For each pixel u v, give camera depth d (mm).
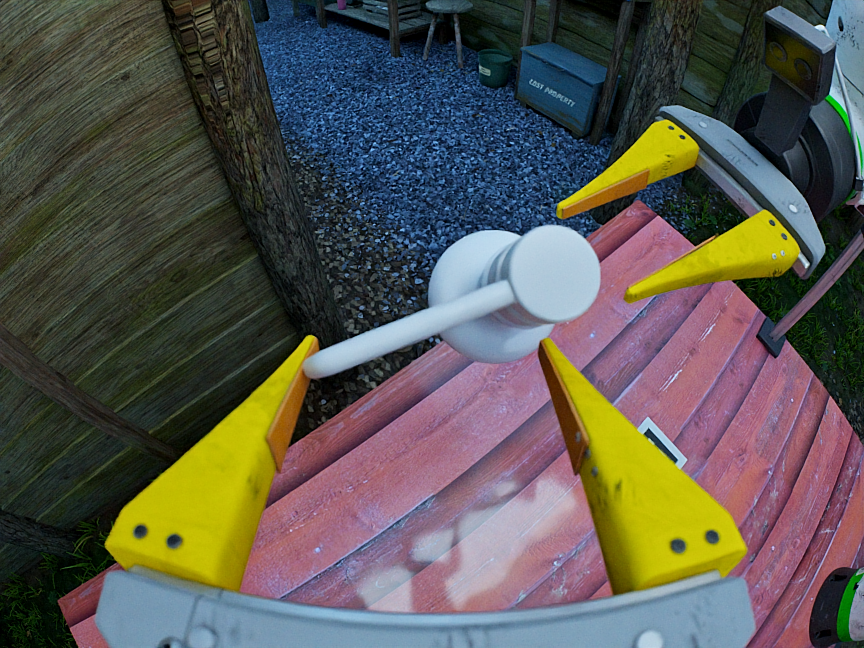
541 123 2072
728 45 1182
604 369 567
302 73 2480
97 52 343
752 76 1136
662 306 620
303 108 2193
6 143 314
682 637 51
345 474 501
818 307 1444
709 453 492
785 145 161
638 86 1121
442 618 70
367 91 2274
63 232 484
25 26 217
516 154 1910
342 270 1551
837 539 374
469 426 532
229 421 116
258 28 3264
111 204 528
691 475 479
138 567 71
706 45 1286
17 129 317
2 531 609
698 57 1372
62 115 363
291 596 419
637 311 615
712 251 170
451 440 523
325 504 481
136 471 1034
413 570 440
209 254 756
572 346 587
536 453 510
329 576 435
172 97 485
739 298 627
